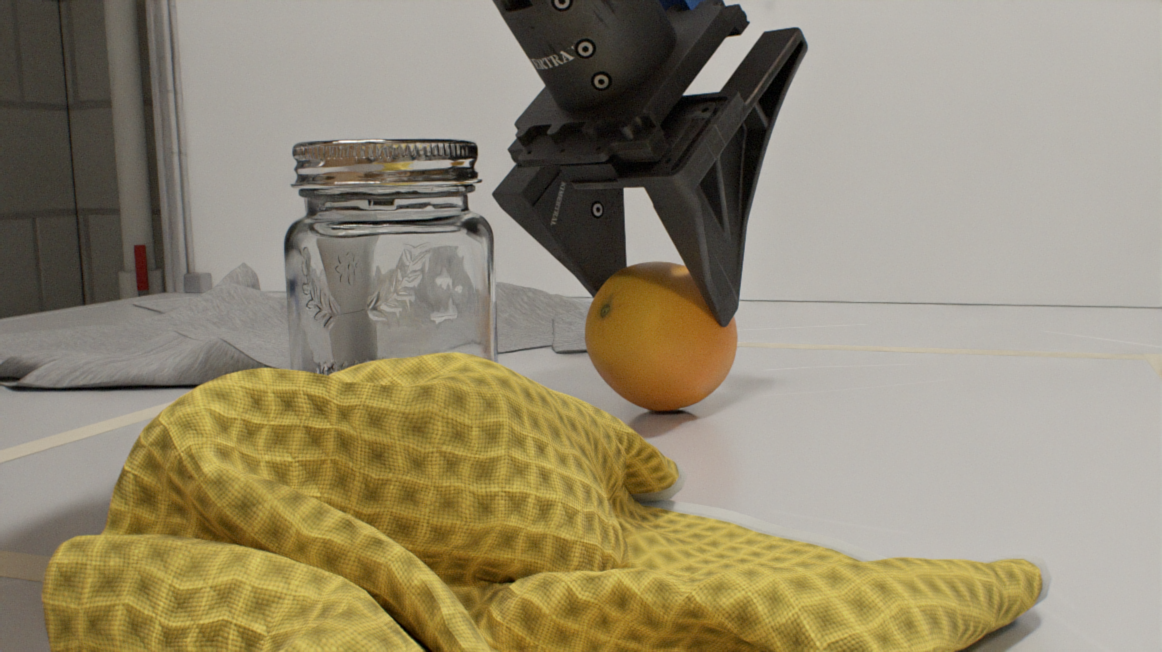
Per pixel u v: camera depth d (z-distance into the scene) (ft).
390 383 0.831
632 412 1.662
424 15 3.199
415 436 0.765
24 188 6.964
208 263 3.573
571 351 2.203
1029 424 1.527
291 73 3.375
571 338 2.292
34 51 7.010
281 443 0.766
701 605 0.713
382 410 0.763
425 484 0.766
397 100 3.265
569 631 0.758
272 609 0.636
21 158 6.935
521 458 0.796
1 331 2.732
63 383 1.929
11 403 1.841
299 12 3.337
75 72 7.222
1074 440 1.436
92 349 2.355
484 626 0.791
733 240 1.563
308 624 0.624
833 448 1.425
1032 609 0.902
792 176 2.903
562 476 0.819
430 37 3.202
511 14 1.437
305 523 0.688
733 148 1.540
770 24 2.870
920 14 2.743
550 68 1.474
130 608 0.643
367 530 0.681
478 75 3.167
